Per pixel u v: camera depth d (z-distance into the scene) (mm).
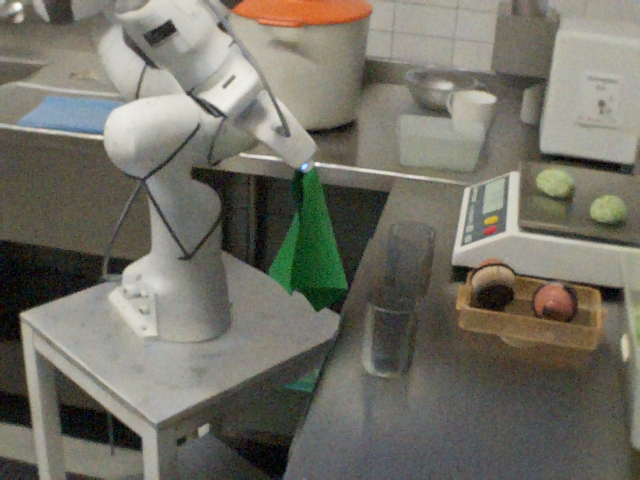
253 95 1097
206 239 1461
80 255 2750
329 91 1923
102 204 1960
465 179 1791
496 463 1041
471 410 1130
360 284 1398
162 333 1509
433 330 1292
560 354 1253
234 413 2200
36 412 1630
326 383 1166
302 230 1243
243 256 2638
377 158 1862
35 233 2026
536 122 2106
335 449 1051
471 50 2269
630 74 1795
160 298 1489
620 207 1399
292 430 2155
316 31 1850
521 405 1144
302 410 2226
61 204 1981
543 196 1480
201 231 1452
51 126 1914
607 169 1888
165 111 1360
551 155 1905
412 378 1186
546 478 1020
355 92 1982
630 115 1829
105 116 1985
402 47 2301
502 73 1890
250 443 2386
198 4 1111
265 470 2294
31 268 2766
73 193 1964
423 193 1718
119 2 1092
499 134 2036
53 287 2674
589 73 1810
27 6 2427
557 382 1192
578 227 1382
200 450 1851
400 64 2296
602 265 1392
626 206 1464
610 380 1201
